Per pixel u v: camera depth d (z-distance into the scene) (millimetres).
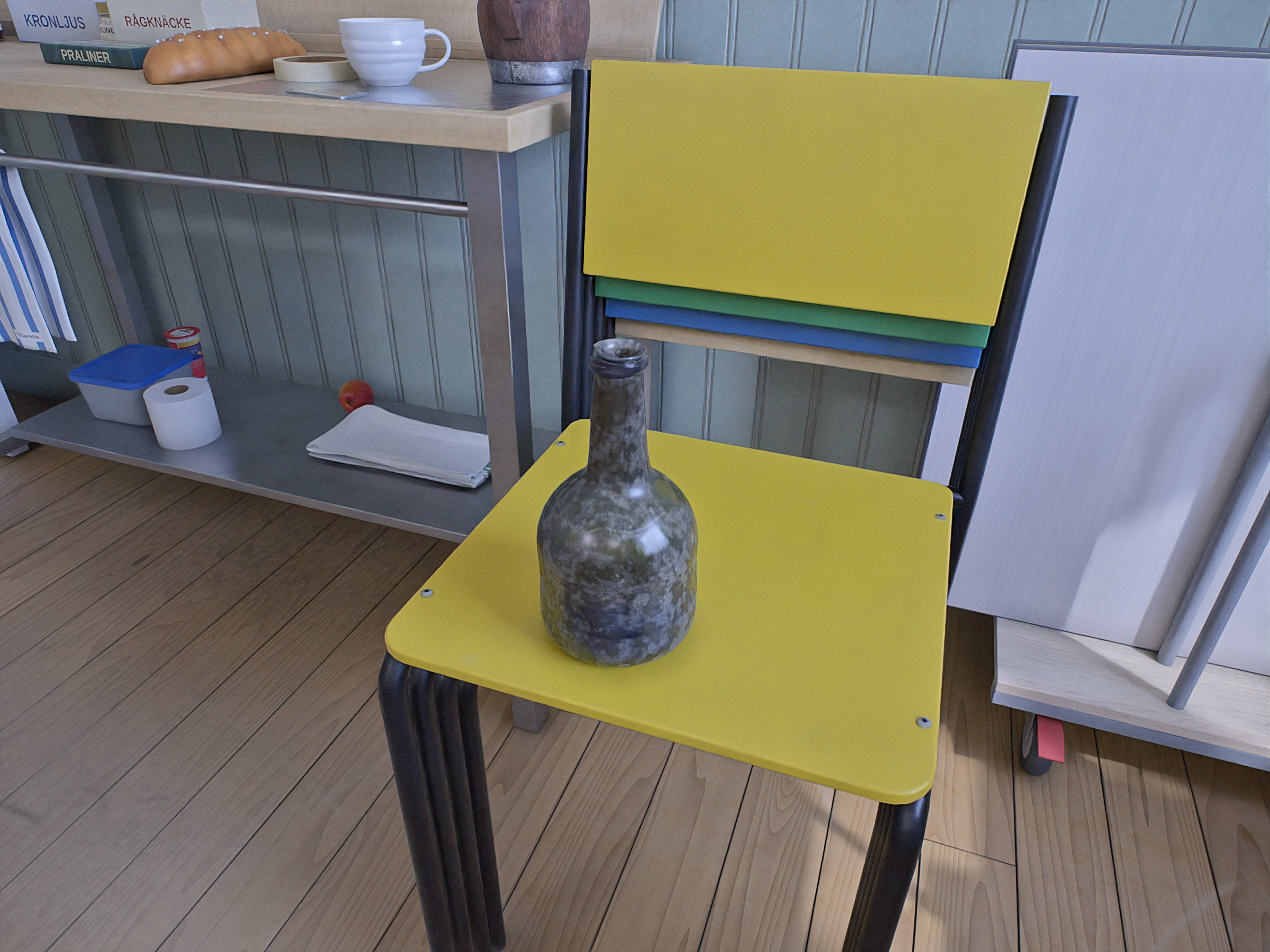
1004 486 1134
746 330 911
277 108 840
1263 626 1107
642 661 583
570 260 873
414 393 1748
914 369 901
